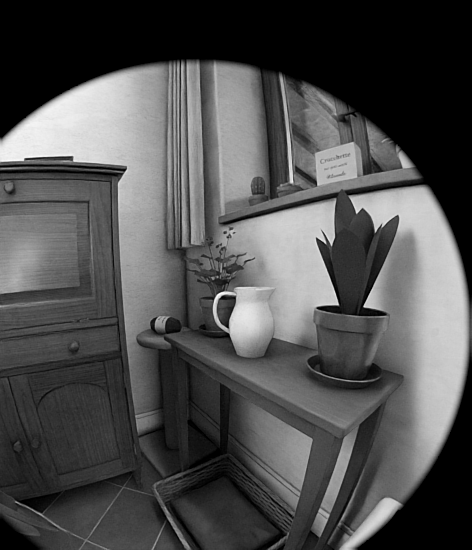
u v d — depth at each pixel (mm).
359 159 615
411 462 437
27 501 811
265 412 906
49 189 592
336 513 539
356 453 491
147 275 1218
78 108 856
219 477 1008
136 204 1114
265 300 567
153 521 797
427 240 378
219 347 686
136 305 1219
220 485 903
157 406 1393
